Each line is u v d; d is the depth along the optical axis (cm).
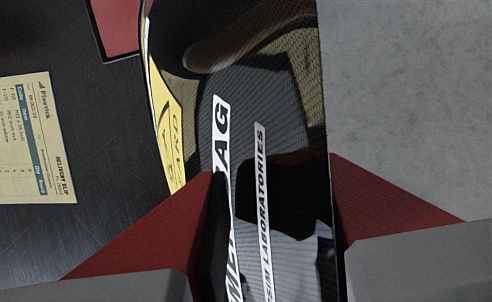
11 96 48.9
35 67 48.0
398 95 32.7
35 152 49.0
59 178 48.7
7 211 51.1
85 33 46.4
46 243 50.4
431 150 32.6
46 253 50.5
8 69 48.8
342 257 6.2
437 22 31.6
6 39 48.5
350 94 33.3
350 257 5.3
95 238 48.8
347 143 33.8
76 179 48.5
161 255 5.9
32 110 48.5
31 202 50.0
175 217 6.8
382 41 32.5
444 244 5.2
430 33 31.8
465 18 31.2
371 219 6.3
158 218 6.9
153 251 6.0
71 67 47.1
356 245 5.3
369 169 33.6
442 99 32.1
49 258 50.5
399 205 6.6
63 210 49.3
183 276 5.2
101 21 44.2
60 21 46.8
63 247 49.9
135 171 46.9
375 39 32.6
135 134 46.4
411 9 31.8
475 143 31.9
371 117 33.2
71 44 46.8
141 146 46.4
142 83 45.6
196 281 6.0
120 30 43.9
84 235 49.1
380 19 32.3
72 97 47.5
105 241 48.6
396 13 32.1
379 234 5.9
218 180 8.1
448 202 32.7
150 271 5.1
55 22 46.9
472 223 5.5
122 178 47.3
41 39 47.5
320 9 33.1
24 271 51.5
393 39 32.3
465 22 31.2
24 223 50.7
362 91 33.1
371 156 33.5
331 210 5.4
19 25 47.9
